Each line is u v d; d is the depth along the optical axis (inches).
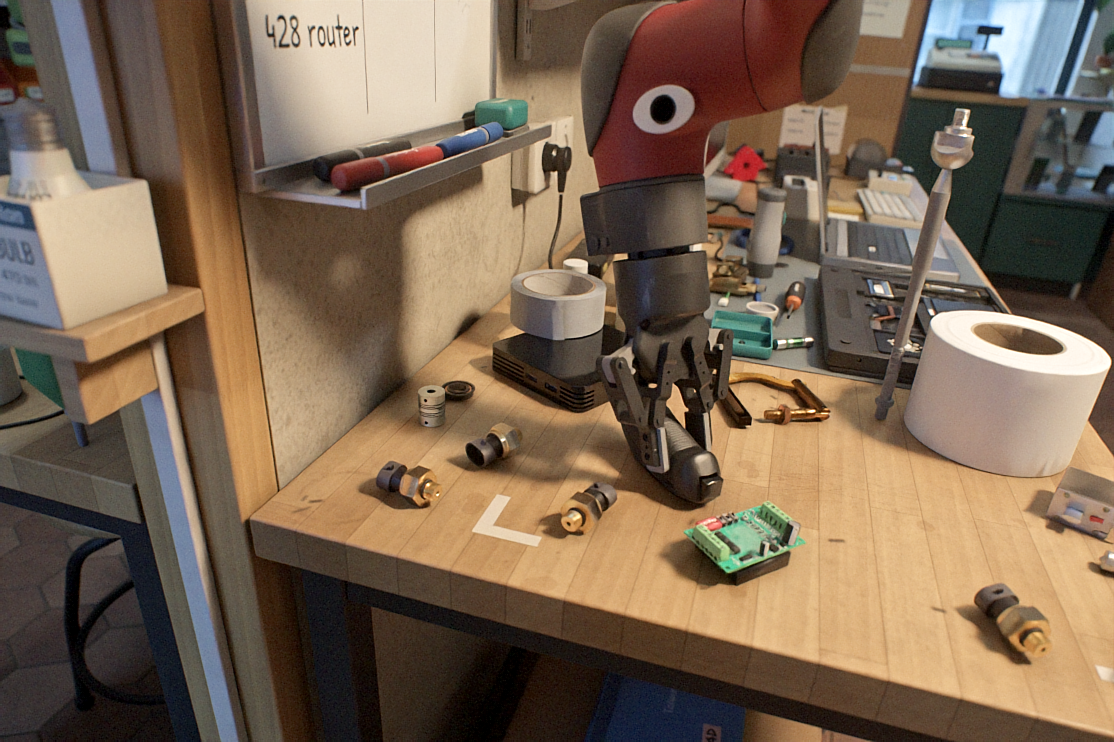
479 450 24.57
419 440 26.48
